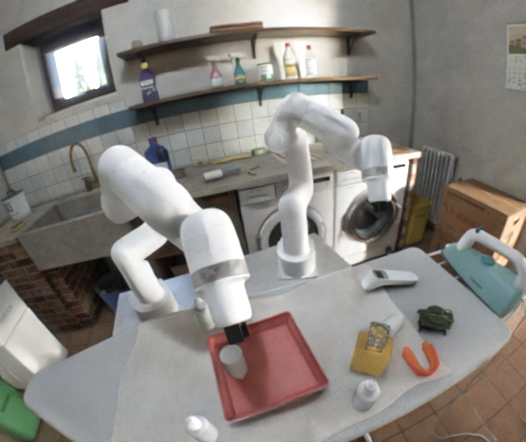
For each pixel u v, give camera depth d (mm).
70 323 1474
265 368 396
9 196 1266
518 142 1101
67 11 1017
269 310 535
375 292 534
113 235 1233
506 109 1115
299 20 1456
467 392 847
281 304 546
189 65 1458
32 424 763
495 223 1087
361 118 1903
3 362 839
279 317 479
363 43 1621
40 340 1084
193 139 1709
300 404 340
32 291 1270
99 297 1729
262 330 469
